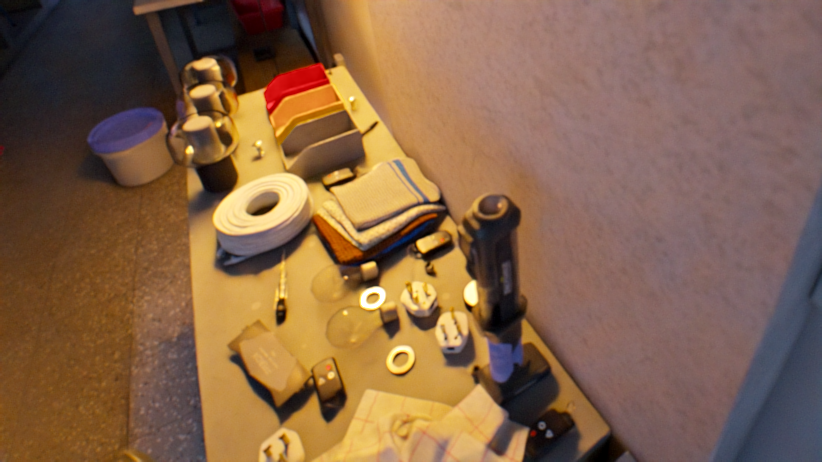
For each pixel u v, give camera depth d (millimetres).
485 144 627
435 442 511
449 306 704
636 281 416
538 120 485
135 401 1190
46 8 4020
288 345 639
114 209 1869
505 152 579
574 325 555
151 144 2012
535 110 485
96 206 1879
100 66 3078
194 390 1234
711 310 342
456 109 684
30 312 1408
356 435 535
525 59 473
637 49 334
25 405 1146
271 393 577
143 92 2762
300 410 559
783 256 275
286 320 675
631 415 498
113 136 1968
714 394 365
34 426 1101
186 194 1971
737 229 300
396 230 797
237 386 582
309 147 949
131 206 1890
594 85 388
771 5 240
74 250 1659
